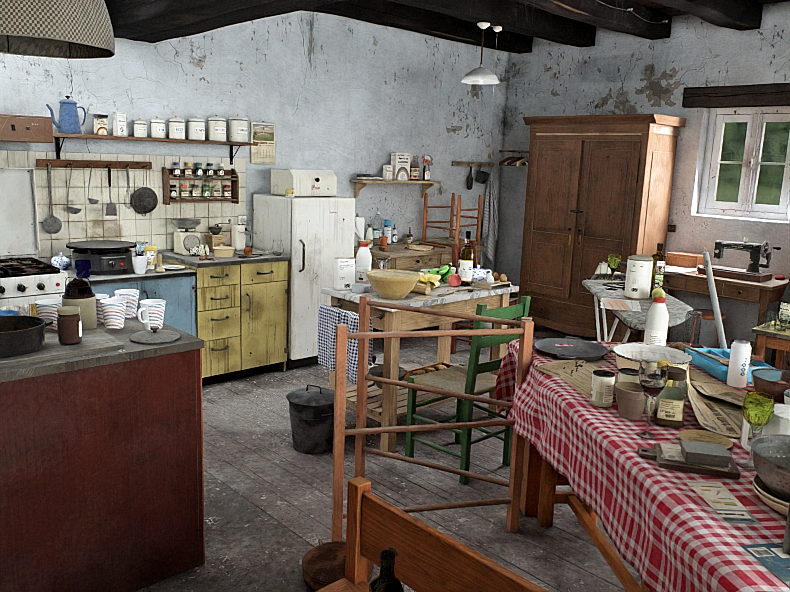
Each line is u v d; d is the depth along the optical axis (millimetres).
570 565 2748
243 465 3524
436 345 5956
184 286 4412
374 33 5828
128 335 2524
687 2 4532
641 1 5348
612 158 5738
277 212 4990
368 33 5785
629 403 2177
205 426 4009
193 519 2599
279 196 5007
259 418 4165
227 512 3054
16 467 2139
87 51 1600
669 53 5845
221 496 3194
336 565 2529
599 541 2663
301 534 2900
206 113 4929
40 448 2178
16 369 2093
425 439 3937
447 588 1626
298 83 5400
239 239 5037
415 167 6220
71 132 4179
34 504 2194
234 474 3421
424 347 5885
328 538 2878
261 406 4367
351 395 3964
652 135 5555
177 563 2583
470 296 3892
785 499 1593
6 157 4114
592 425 2123
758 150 5523
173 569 2575
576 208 6043
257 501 3161
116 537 2401
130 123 4579
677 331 6032
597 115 5756
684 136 5819
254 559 2708
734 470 1806
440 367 4407
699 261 5696
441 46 6376
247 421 4105
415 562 1699
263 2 3255
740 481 1790
